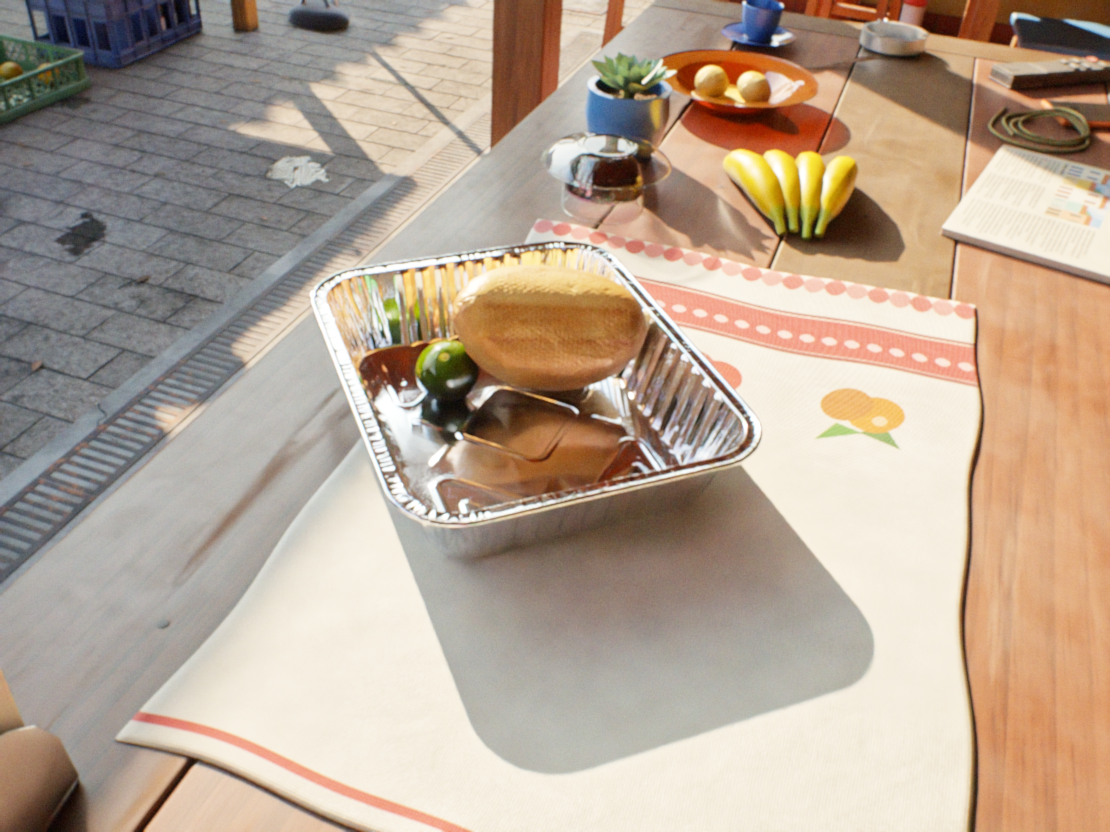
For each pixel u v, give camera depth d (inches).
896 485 29.90
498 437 30.52
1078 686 24.40
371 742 22.00
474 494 28.42
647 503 27.25
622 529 27.75
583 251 35.07
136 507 27.40
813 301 38.19
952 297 39.32
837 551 27.54
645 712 23.02
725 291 38.42
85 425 76.76
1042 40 110.00
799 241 42.14
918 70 60.89
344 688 23.07
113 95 129.52
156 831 20.17
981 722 23.40
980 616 26.02
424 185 113.30
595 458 29.97
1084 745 23.06
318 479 28.71
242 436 30.03
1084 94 59.19
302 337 34.38
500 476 29.09
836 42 64.51
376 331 33.68
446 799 21.01
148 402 79.43
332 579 25.69
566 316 30.42
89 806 20.49
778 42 62.48
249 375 32.48
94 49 136.25
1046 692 24.20
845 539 27.94
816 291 38.78
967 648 25.15
